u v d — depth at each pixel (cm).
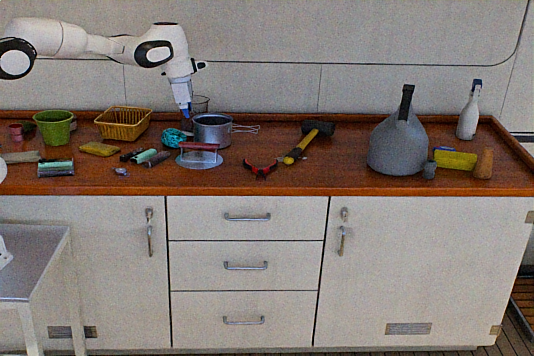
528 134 268.7
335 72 249.5
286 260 227.3
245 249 223.8
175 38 199.0
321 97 254.8
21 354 255.5
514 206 220.0
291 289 234.6
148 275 227.7
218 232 219.3
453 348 266.4
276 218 217.5
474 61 249.4
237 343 247.7
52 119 233.4
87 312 235.4
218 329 243.3
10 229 205.2
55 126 224.8
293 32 239.5
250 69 247.0
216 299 235.3
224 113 254.4
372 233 223.0
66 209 211.2
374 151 217.5
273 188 209.8
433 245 227.2
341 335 248.4
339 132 249.9
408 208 218.1
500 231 225.4
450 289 238.7
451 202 217.7
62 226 207.8
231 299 235.7
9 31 172.8
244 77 248.6
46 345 243.1
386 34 241.8
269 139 241.9
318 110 257.8
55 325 238.0
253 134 245.4
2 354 239.2
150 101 251.9
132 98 250.9
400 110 205.6
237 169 219.5
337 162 226.9
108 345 244.8
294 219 218.1
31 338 183.3
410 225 222.0
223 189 208.9
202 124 227.0
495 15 240.1
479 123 262.7
